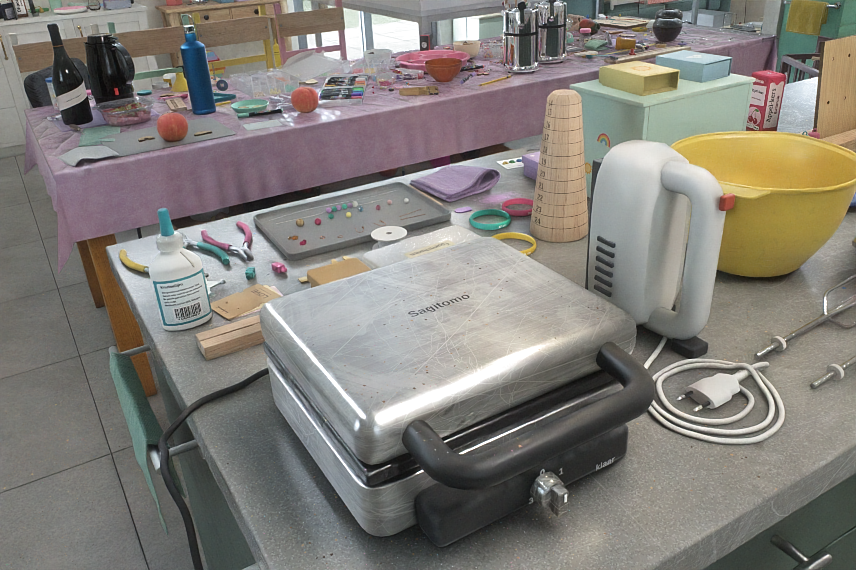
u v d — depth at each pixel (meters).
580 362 0.553
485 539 0.532
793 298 0.818
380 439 0.478
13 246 3.381
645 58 2.772
